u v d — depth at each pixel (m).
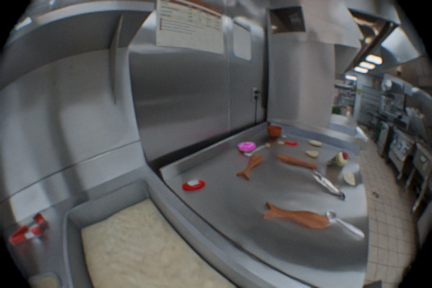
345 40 0.477
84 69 0.251
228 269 0.179
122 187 0.356
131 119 0.420
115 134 0.390
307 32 0.656
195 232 0.239
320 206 0.362
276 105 1.083
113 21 0.156
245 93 0.924
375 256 0.338
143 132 0.496
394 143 1.173
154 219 0.336
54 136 0.227
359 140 0.643
